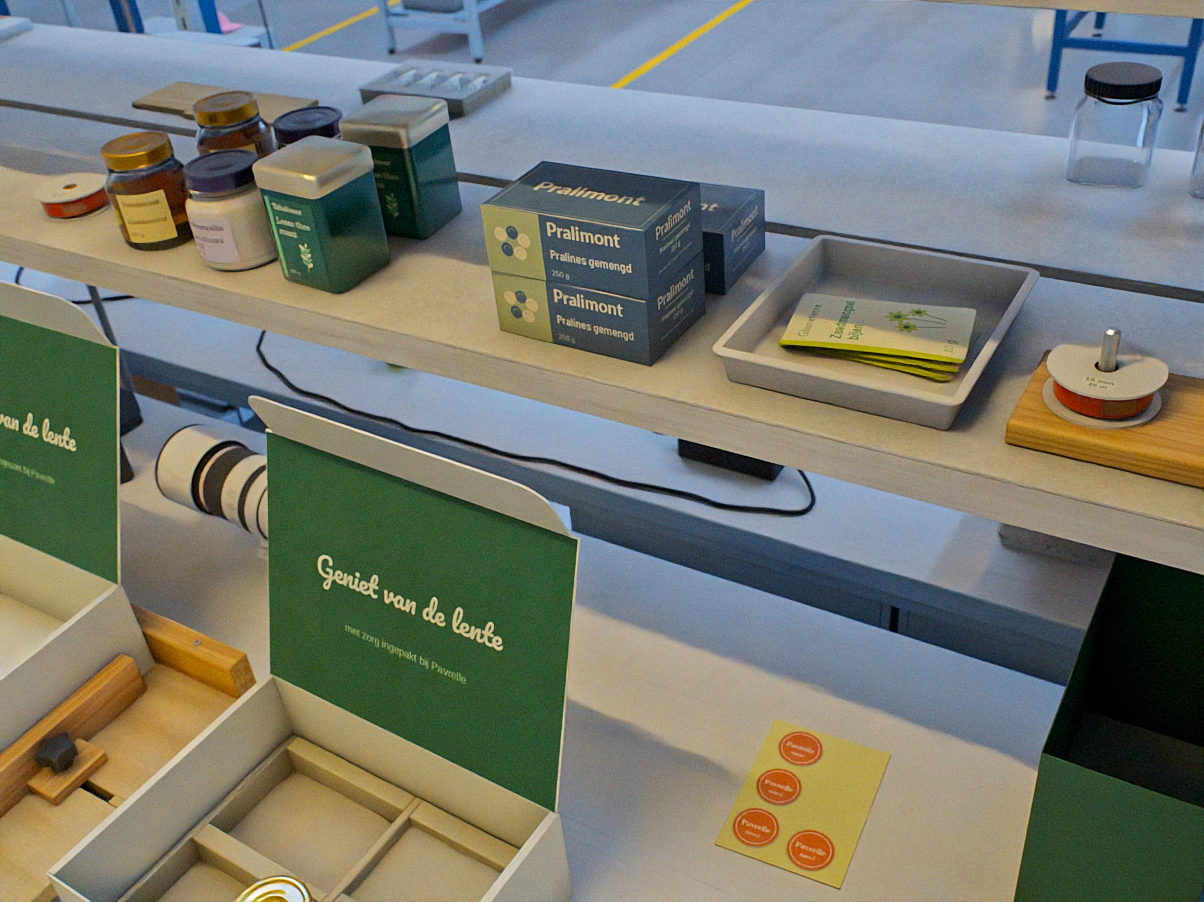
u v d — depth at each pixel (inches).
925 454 30.42
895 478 31.08
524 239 34.81
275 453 39.22
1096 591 48.07
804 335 34.48
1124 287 36.97
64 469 45.58
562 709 35.16
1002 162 44.60
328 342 40.36
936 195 42.78
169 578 53.93
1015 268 35.47
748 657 46.81
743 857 39.49
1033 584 48.71
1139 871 32.71
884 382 31.14
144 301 76.98
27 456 46.61
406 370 67.00
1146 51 175.85
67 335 43.93
